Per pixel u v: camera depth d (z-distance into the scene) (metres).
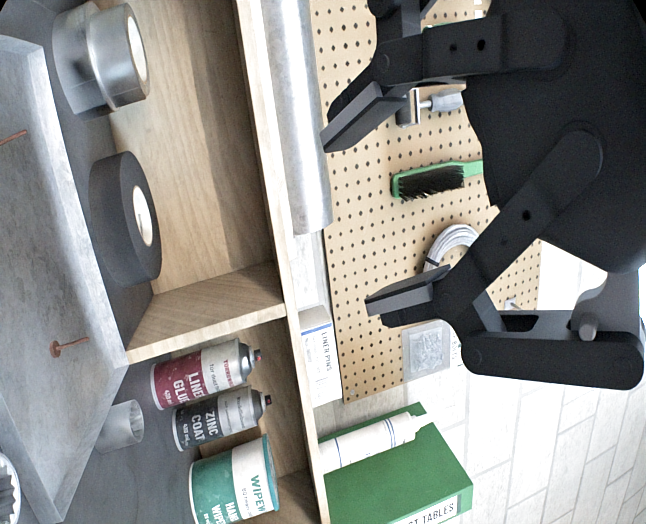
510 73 0.095
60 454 0.304
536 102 0.092
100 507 0.354
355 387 0.868
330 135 0.151
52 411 0.304
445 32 0.100
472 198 0.788
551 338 0.105
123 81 0.441
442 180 0.689
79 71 0.405
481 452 1.075
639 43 0.067
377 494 0.721
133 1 0.522
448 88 0.701
